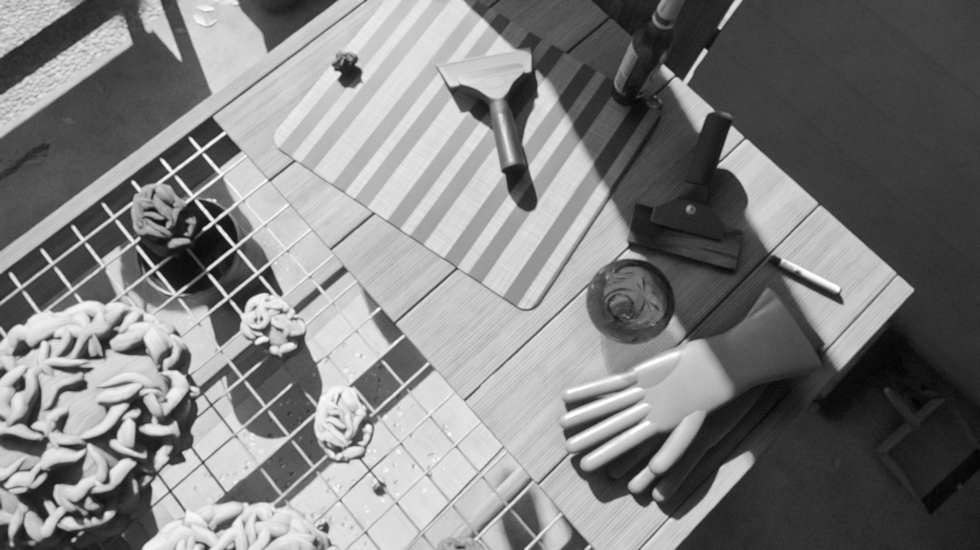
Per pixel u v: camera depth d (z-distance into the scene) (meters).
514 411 0.671
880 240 1.341
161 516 1.431
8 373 0.591
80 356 0.601
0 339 1.537
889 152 1.155
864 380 1.459
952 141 1.033
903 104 1.057
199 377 1.293
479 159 0.747
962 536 1.424
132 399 0.590
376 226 0.726
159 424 0.599
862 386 1.470
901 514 1.436
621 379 0.650
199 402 1.498
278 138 0.753
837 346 0.691
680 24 1.394
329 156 0.747
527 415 0.670
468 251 0.716
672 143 0.755
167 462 0.593
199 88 1.721
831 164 1.299
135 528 1.424
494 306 0.701
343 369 1.516
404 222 0.726
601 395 0.653
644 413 0.635
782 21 1.134
